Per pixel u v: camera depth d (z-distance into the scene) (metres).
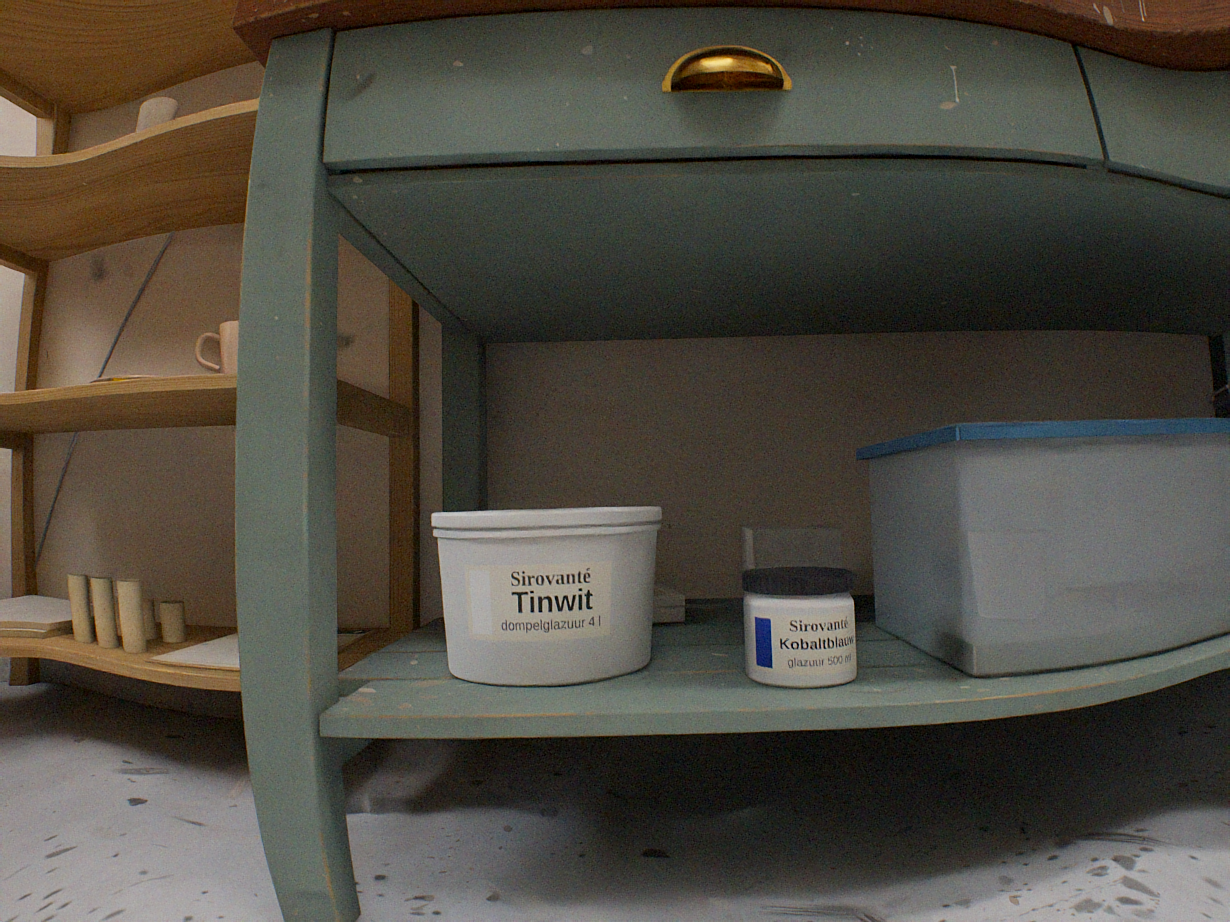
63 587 1.277
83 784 0.785
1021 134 0.606
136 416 1.122
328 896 0.554
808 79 0.609
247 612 0.571
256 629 0.570
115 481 1.293
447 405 1.207
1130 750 0.907
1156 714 1.037
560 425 1.300
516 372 1.307
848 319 1.145
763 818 0.850
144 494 1.291
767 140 0.605
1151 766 0.816
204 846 0.685
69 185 0.998
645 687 0.649
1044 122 0.607
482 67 0.610
